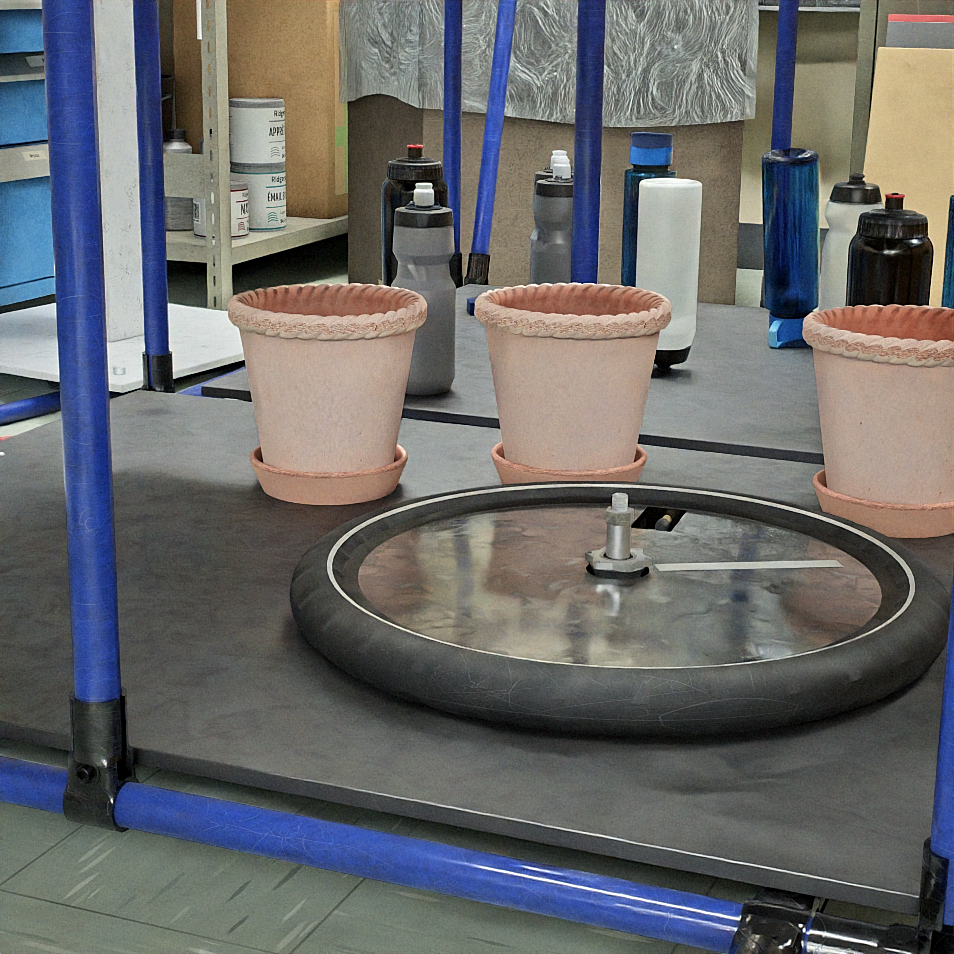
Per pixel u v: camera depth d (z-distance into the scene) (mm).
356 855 1056
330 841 1063
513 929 1235
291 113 3774
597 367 1625
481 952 1206
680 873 1315
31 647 1301
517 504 1547
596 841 1031
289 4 3718
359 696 1222
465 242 3243
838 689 1175
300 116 3768
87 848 1340
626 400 1654
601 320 1602
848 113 3853
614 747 1147
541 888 1016
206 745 1142
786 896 993
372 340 1608
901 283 1840
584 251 1863
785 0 2572
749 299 3637
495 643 1229
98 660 1095
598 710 1142
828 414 1594
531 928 1237
